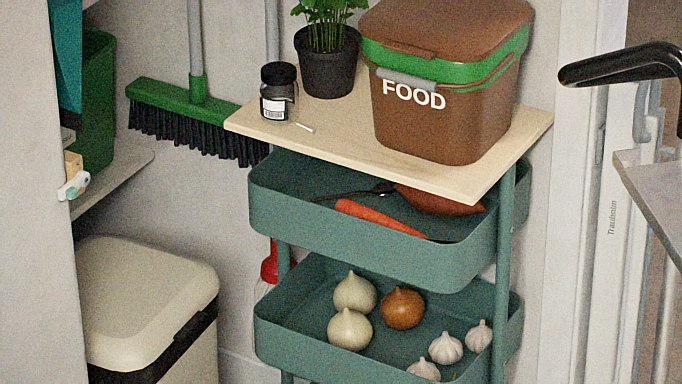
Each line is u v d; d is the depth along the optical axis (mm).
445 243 2636
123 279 2856
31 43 2300
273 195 2624
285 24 2840
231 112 2923
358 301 2877
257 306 2807
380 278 2967
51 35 2435
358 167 2509
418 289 2933
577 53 2555
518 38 2460
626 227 2710
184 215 3181
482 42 2389
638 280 2761
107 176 3044
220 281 2898
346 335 2801
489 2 2483
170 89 2990
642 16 4632
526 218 2770
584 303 2816
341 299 2885
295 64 2869
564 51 2565
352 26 2769
